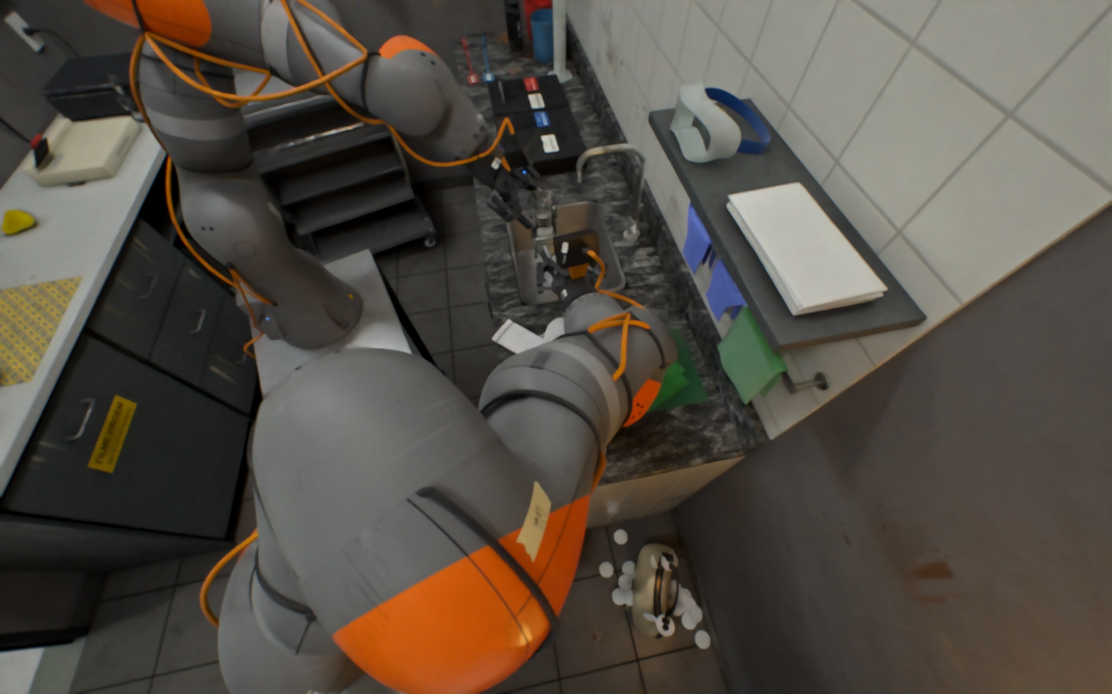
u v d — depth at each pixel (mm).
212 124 700
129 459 1325
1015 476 446
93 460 1218
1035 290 400
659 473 975
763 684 1165
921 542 576
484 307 2336
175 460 1490
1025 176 386
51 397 1142
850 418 665
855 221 580
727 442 995
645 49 1170
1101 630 397
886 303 513
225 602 463
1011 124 389
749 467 1023
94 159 1545
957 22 418
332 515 190
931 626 584
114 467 1274
